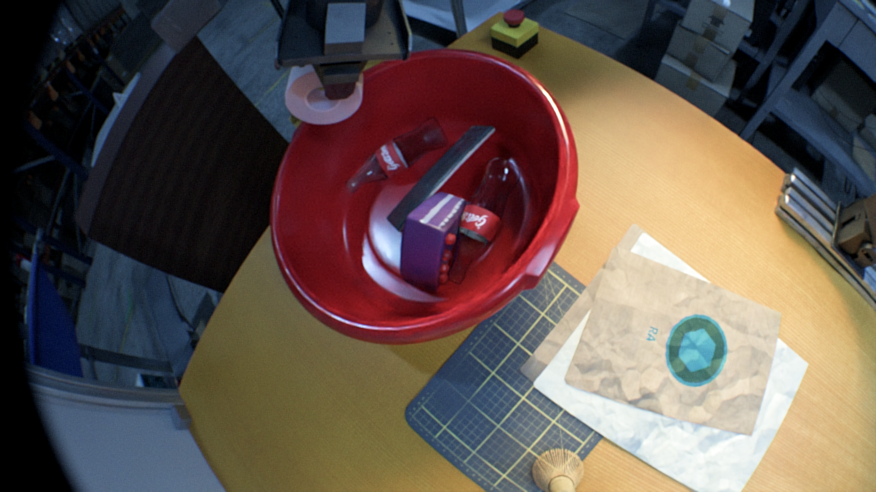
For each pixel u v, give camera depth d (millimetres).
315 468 330
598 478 346
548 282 435
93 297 1058
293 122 1491
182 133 663
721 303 423
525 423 372
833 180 1505
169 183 645
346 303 330
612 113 538
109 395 142
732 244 458
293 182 357
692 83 1174
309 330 405
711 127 536
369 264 440
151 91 465
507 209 471
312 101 223
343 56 155
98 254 1227
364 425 363
